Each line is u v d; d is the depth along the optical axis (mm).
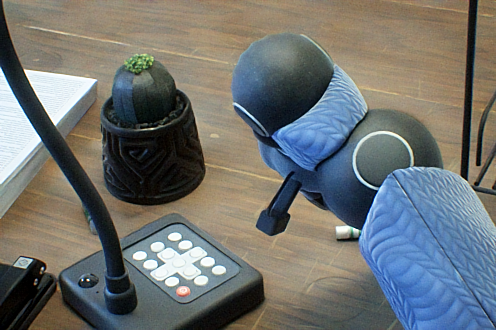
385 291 766
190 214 1192
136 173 1192
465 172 1077
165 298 1035
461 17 1522
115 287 1005
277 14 1566
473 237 730
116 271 998
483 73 1394
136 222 1187
